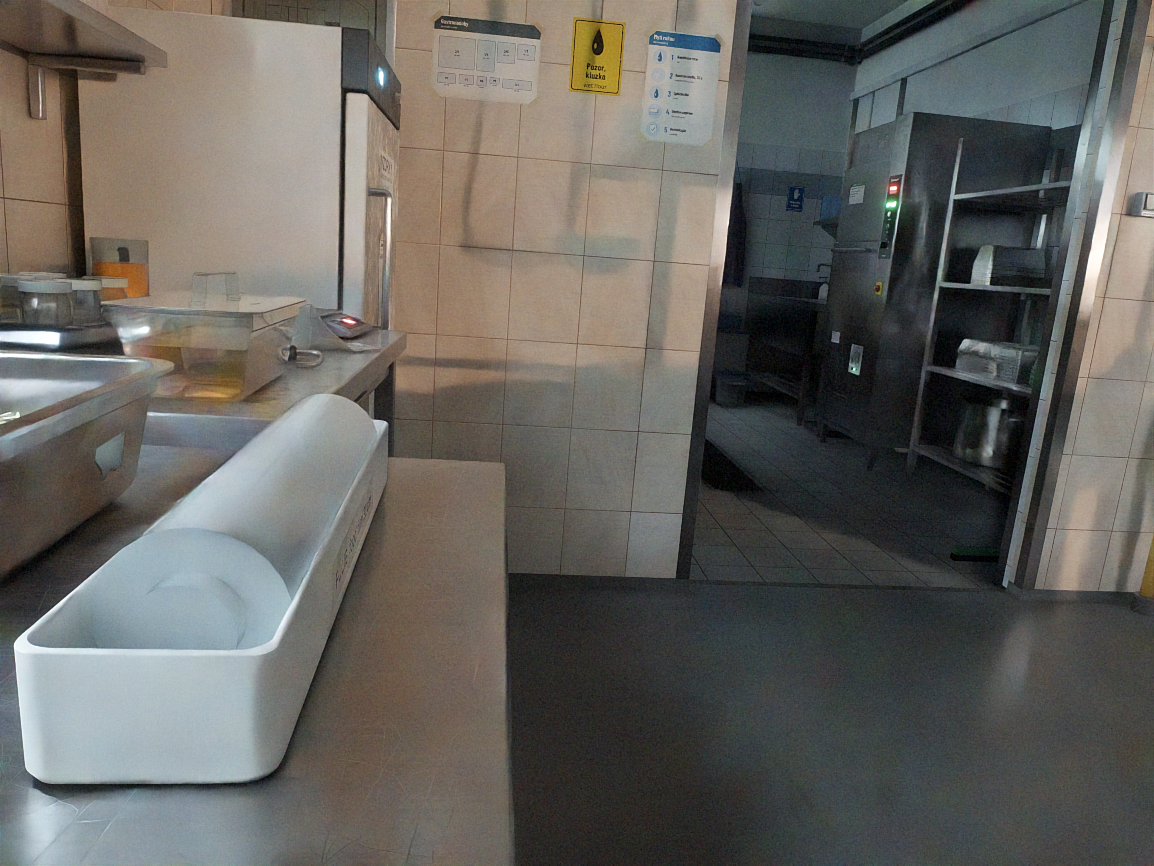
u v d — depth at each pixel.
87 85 1.574
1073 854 1.501
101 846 0.254
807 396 5.755
